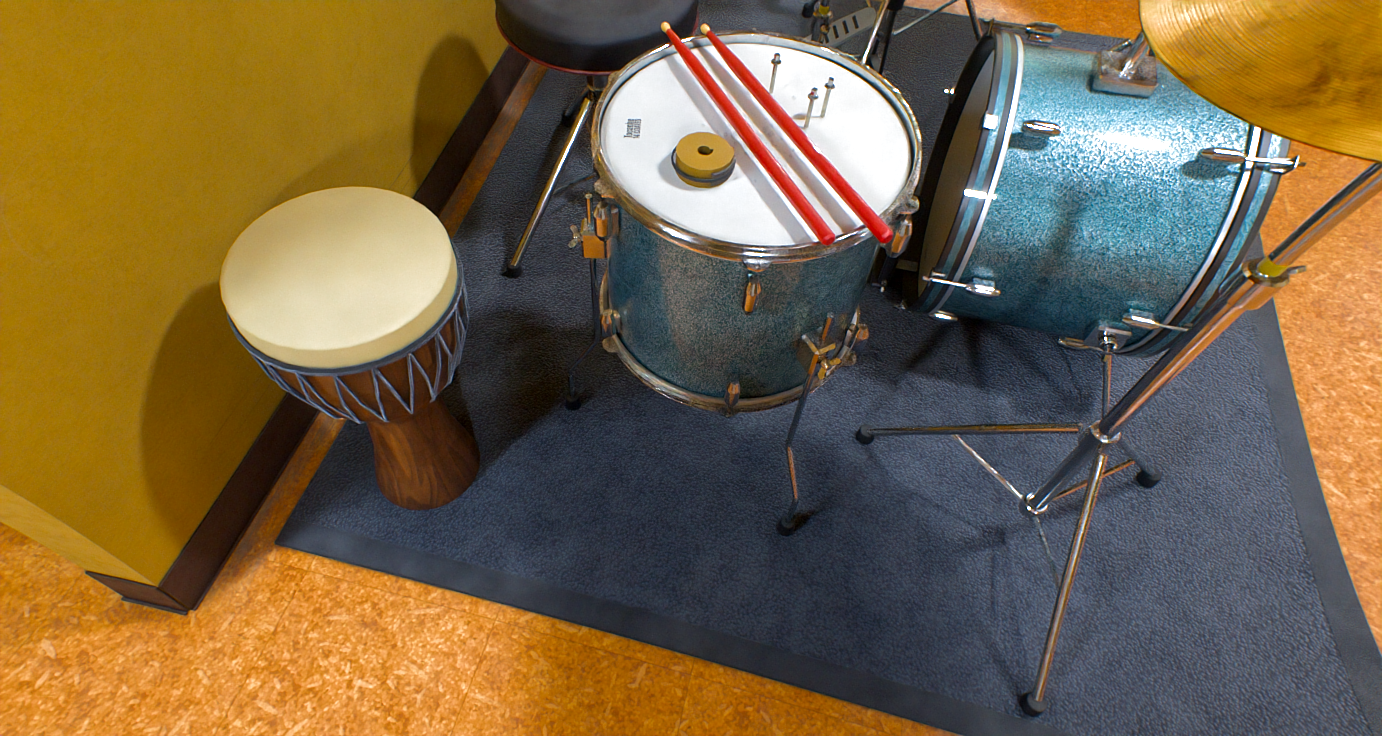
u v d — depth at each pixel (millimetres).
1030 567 1292
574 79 1958
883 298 1600
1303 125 541
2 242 817
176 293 1033
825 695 1175
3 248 819
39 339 872
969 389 1483
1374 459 1440
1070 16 2183
